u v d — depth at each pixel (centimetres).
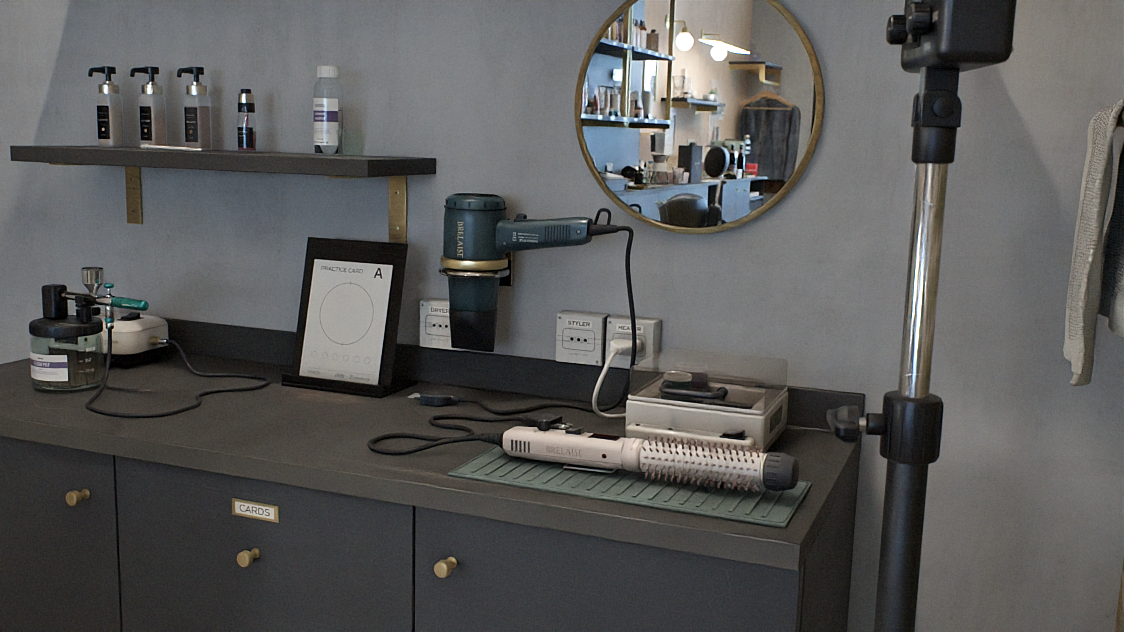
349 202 159.5
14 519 137.4
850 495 130.9
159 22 167.5
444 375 156.0
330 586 120.5
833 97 132.0
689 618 105.0
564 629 110.3
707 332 142.1
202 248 170.7
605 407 141.3
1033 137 124.5
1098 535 128.0
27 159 157.9
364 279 151.4
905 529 77.2
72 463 132.3
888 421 76.5
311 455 120.8
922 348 75.3
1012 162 125.7
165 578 129.4
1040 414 128.4
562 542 109.0
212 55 164.8
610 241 145.3
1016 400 129.2
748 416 121.8
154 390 148.2
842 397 135.3
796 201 135.5
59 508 134.2
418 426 133.8
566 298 148.9
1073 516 128.7
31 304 185.8
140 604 131.5
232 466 120.9
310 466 117.0
